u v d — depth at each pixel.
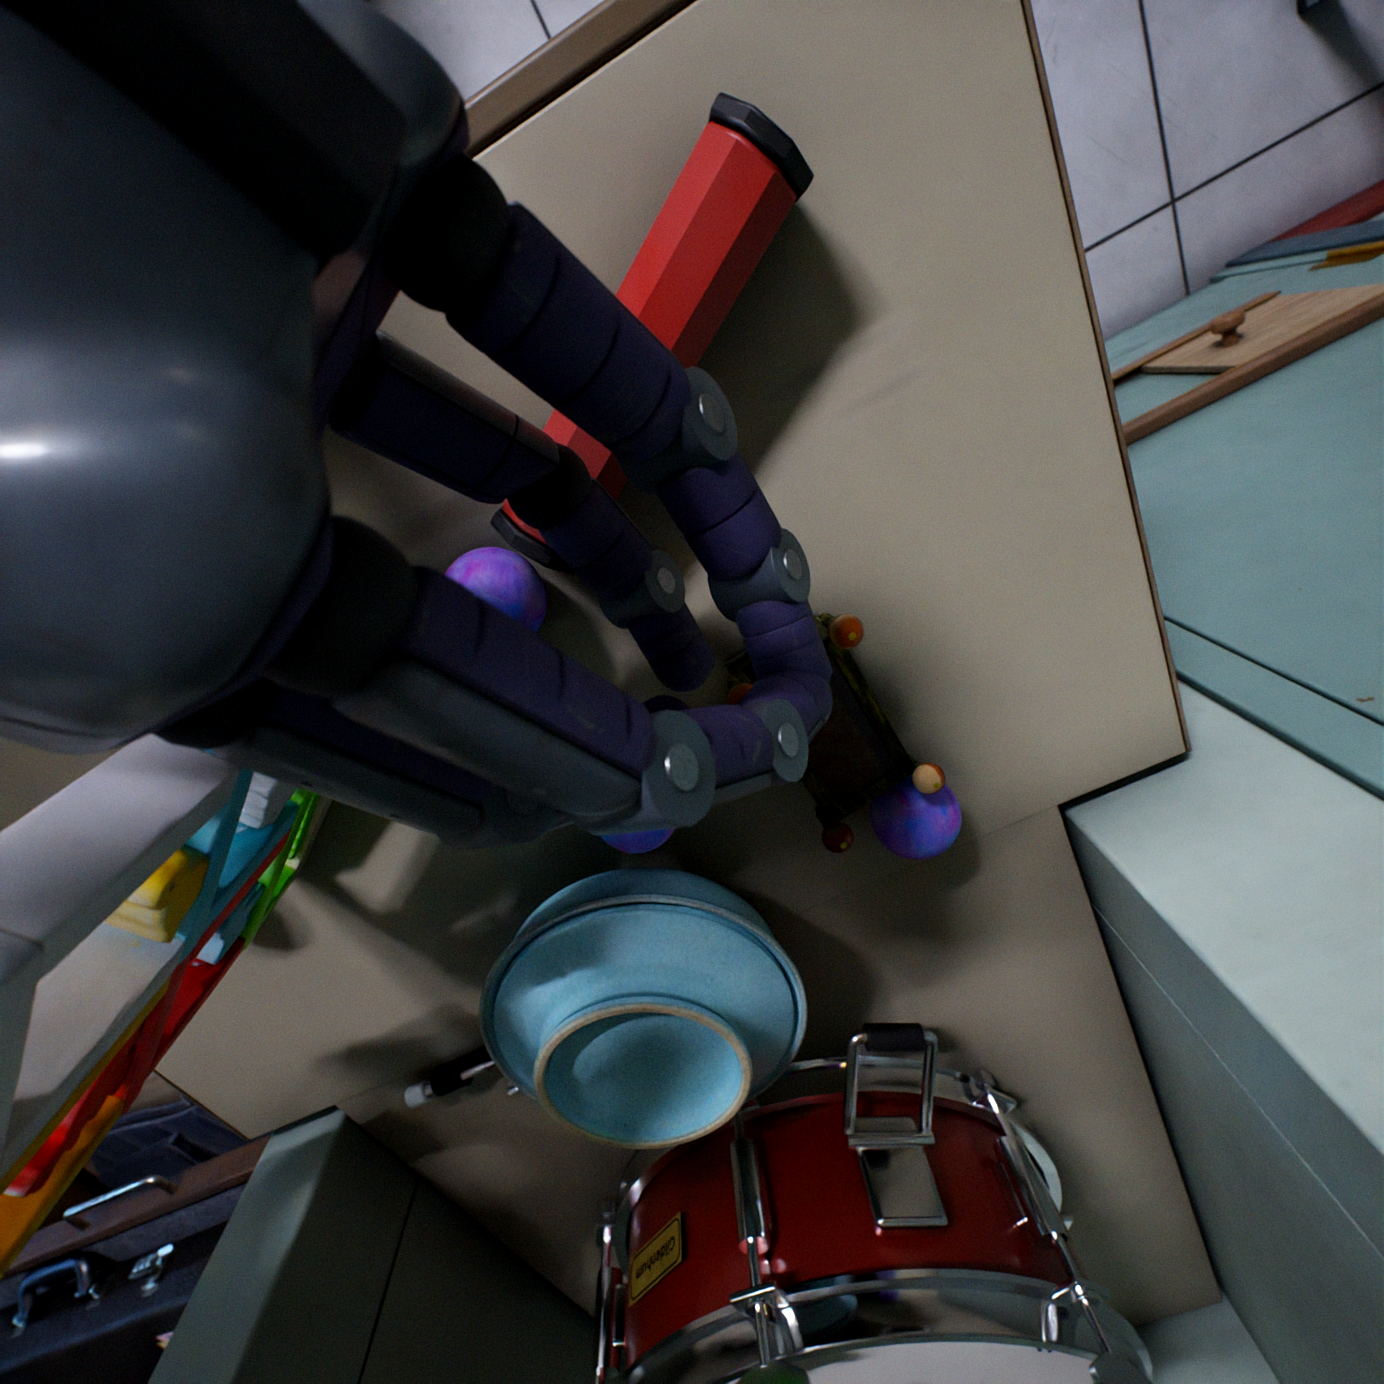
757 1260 0.304
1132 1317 0.529
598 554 0.191
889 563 0.260
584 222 0.210
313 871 0.316
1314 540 0.389
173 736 0.110
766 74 0.196
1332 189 0.875
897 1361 0.304
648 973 0.266
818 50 0.194
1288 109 0.837
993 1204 0.334
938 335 0.227
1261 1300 0.412
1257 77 0.823
